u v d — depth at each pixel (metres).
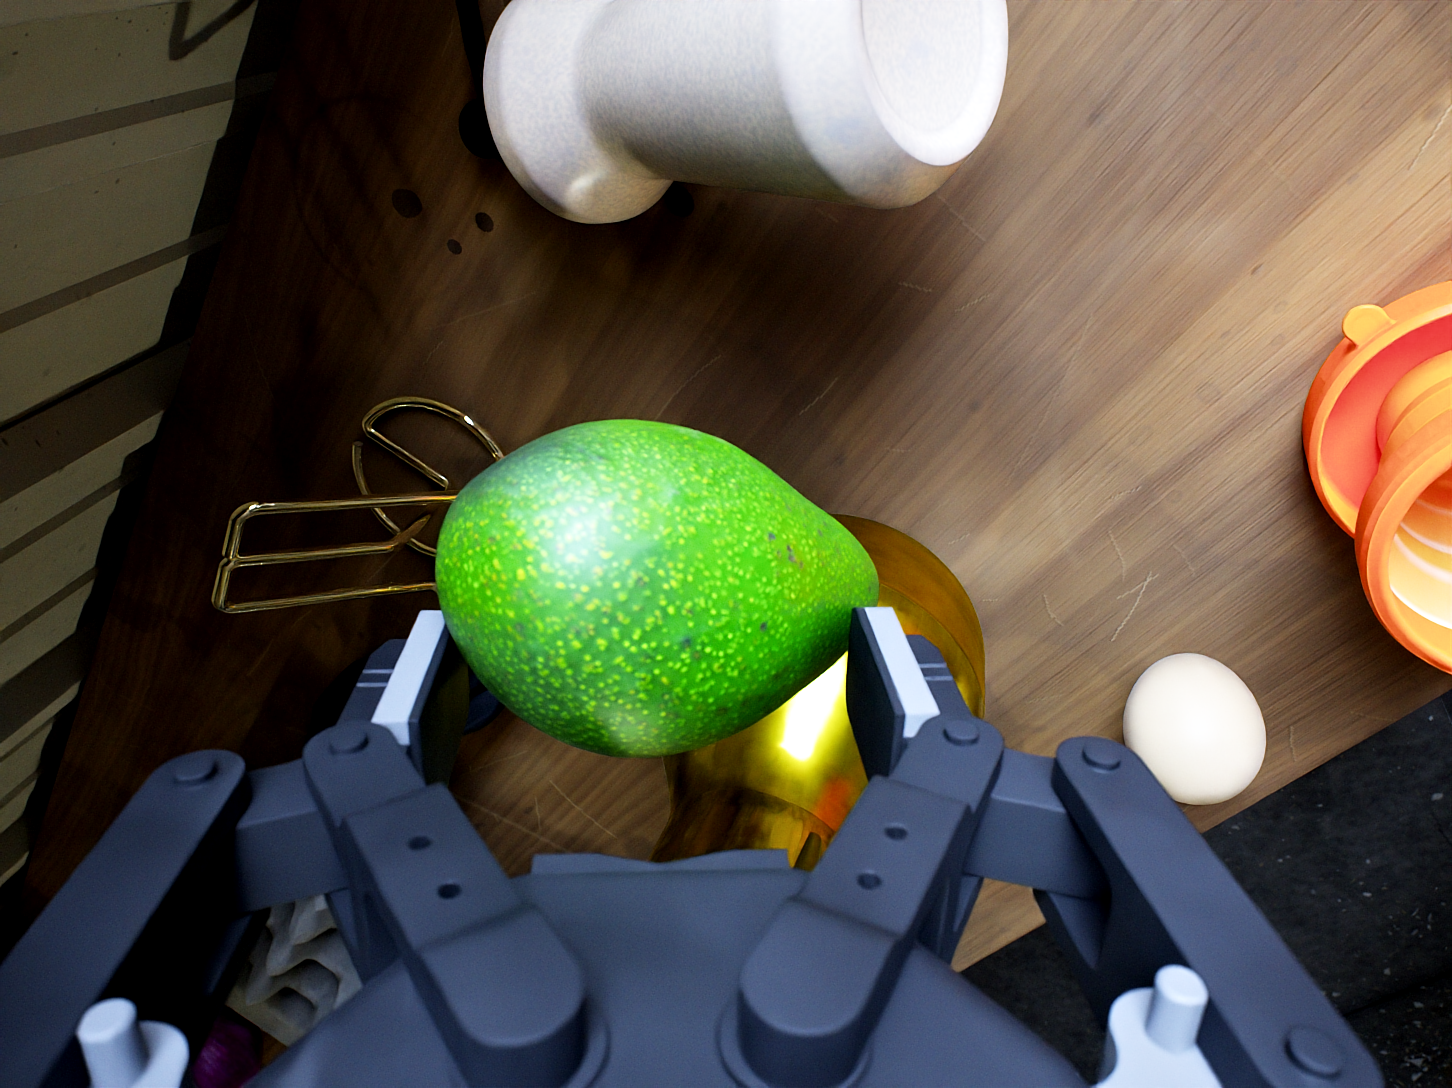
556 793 0.507
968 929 0.467
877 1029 0.101
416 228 0.372
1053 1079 0.097
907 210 0.316
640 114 0.246
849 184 0.217
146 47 0.330
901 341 0.338
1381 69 0.262
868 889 0.111
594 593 0.149
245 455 0.456
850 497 0.373
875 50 0.205
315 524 0.464
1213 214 0.290
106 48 0.315
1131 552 0.350
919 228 0.318
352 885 0.124
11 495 0.398
